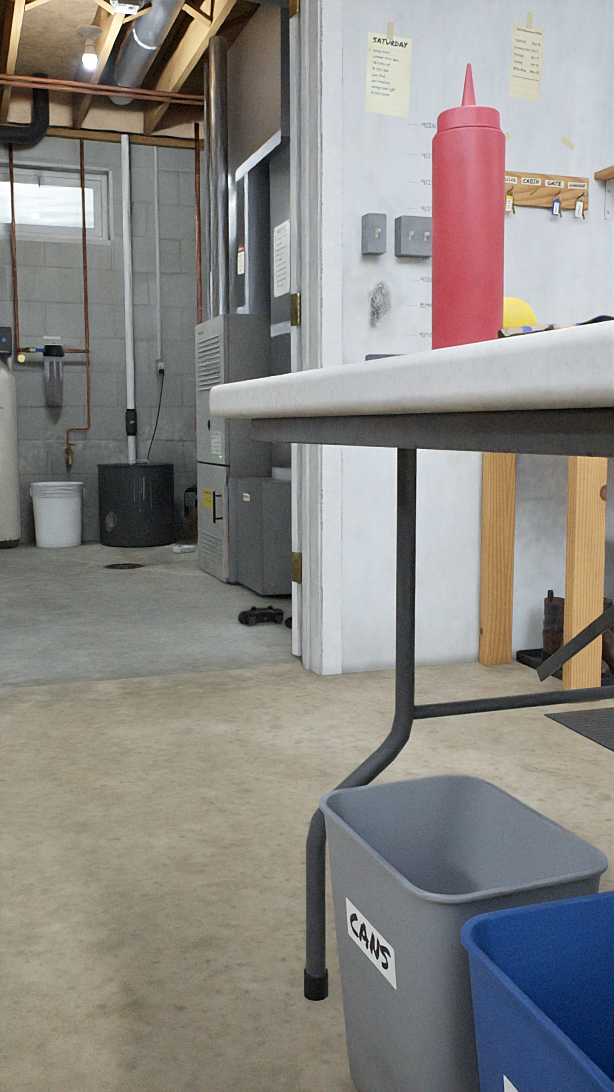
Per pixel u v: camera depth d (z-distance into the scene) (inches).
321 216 104.22
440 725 91.44
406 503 46.49
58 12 186.74
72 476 239.03
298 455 114.08
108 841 65.96
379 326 108.02
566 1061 25.23
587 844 36.82
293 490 115.19
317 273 105.32
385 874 35.48
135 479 225.48
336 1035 44.87
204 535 187.34
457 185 27.89
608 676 105.54
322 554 108.21
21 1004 47.33
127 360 235.34
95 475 240.79
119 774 78.69
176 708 97.15
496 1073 29.15
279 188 159.37
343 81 103.83
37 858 63.37
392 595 111.95
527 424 24.84
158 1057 43.33
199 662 116.15
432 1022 33.95
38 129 219.49
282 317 160.51
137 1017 46.27
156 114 217.94
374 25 104.28
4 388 221.58
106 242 235.81
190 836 66.74
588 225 115.08
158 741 86.95
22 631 134.04
